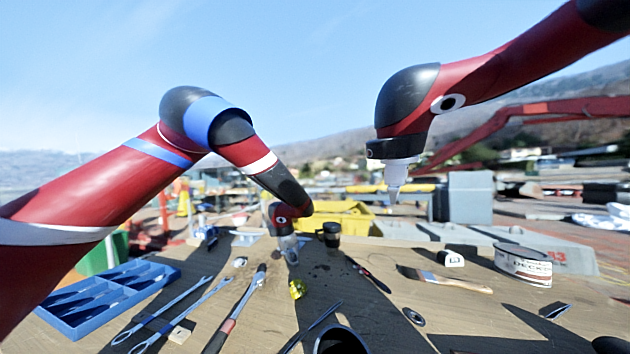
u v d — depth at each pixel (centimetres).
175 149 25.9
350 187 276.3
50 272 16.1
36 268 15.2
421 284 39.9
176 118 16.3
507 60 15.8
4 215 14.4
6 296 12.9
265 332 28.8
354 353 22.7
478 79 16.7
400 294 36.8
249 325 30.3
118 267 50.3
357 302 34.9
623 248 143.6
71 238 16.9
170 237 223.2
